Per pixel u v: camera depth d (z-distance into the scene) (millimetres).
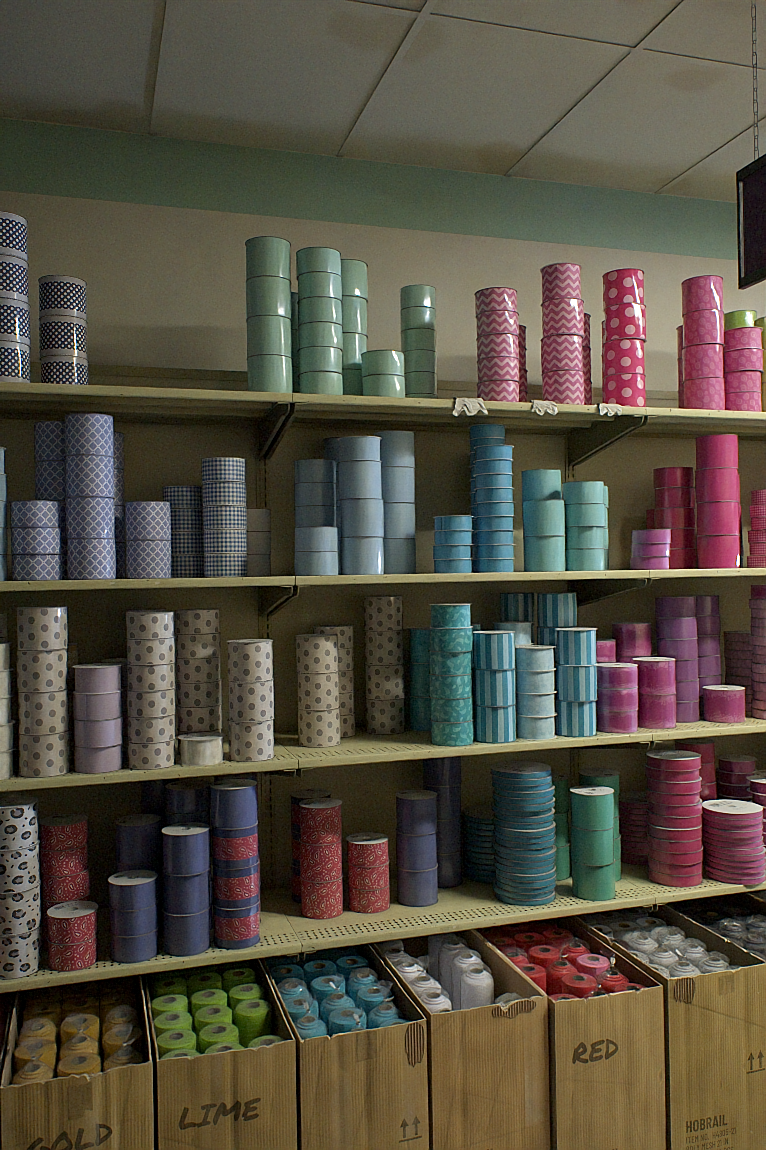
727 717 2925
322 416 2763
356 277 2671
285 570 2929
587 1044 2307
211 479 2566
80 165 2892
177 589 2832
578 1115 2301
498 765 2822
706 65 2601
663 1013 2375
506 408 2645
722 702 2930
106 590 2773
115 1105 1989
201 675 2538
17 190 2838
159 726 2380
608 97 2776
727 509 2892
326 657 2641
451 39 2460
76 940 2321
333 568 2528
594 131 2990
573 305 2724
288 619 2930
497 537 2665
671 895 2786
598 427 3017
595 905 2712
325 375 2515
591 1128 2309
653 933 2828
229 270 3023
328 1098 2134
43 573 2308
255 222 3049
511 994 2478
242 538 2592
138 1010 2539
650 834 2904
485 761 3118
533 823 2709
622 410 2752
